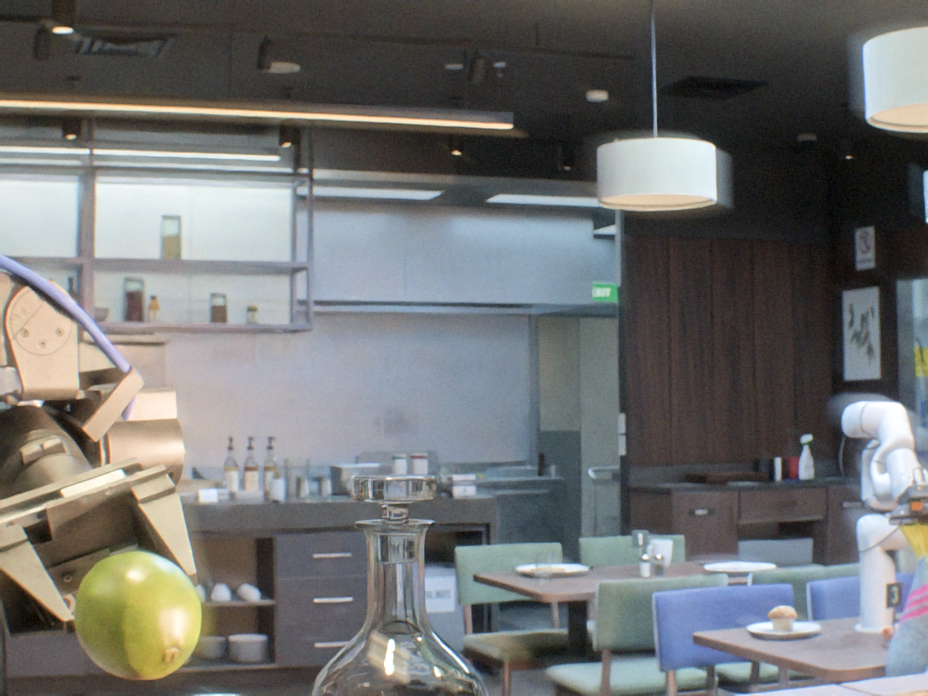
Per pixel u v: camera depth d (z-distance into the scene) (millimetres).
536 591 5201
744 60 7268
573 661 5532
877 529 4055
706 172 5610
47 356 952
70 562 913
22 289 945
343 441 10910
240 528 7371
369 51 7002
